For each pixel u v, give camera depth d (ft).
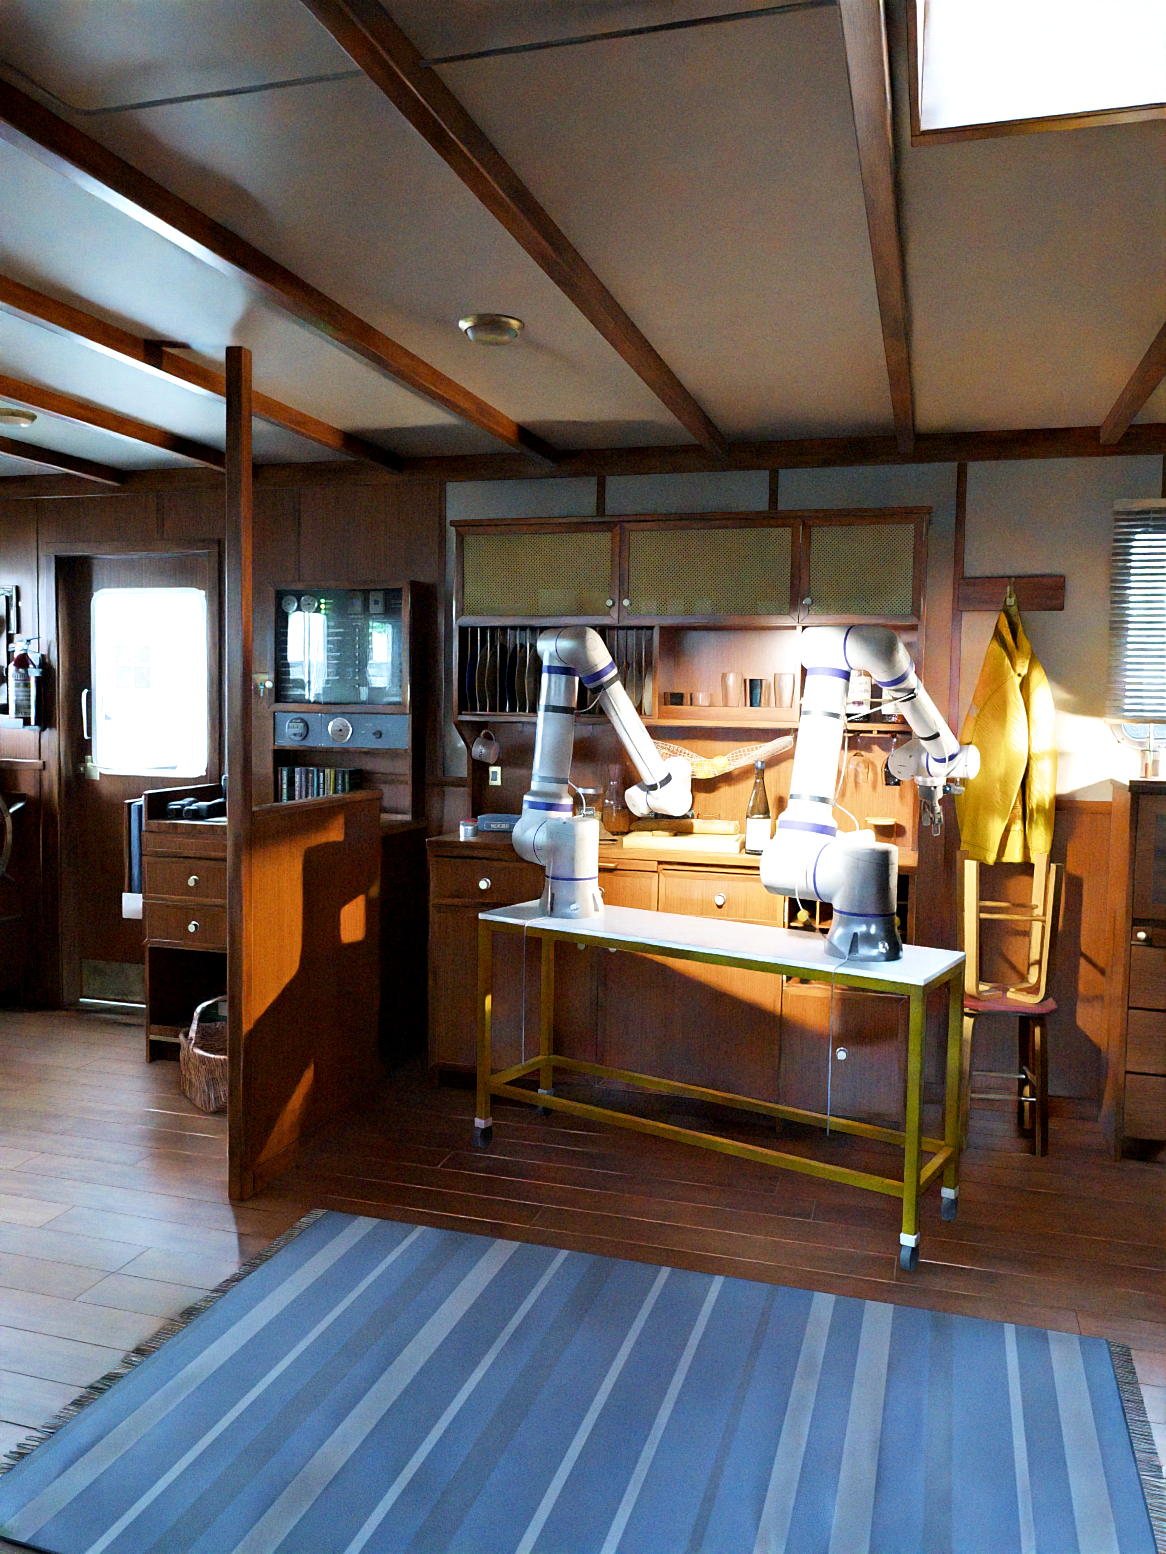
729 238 7.447
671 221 7.195
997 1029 13.001
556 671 11.981
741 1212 10.348
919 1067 9.200
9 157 6.468
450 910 13.119
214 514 15.460
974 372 10.395
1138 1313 8.745
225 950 13.727
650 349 9.679
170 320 9.291
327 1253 9.444
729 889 12.207
